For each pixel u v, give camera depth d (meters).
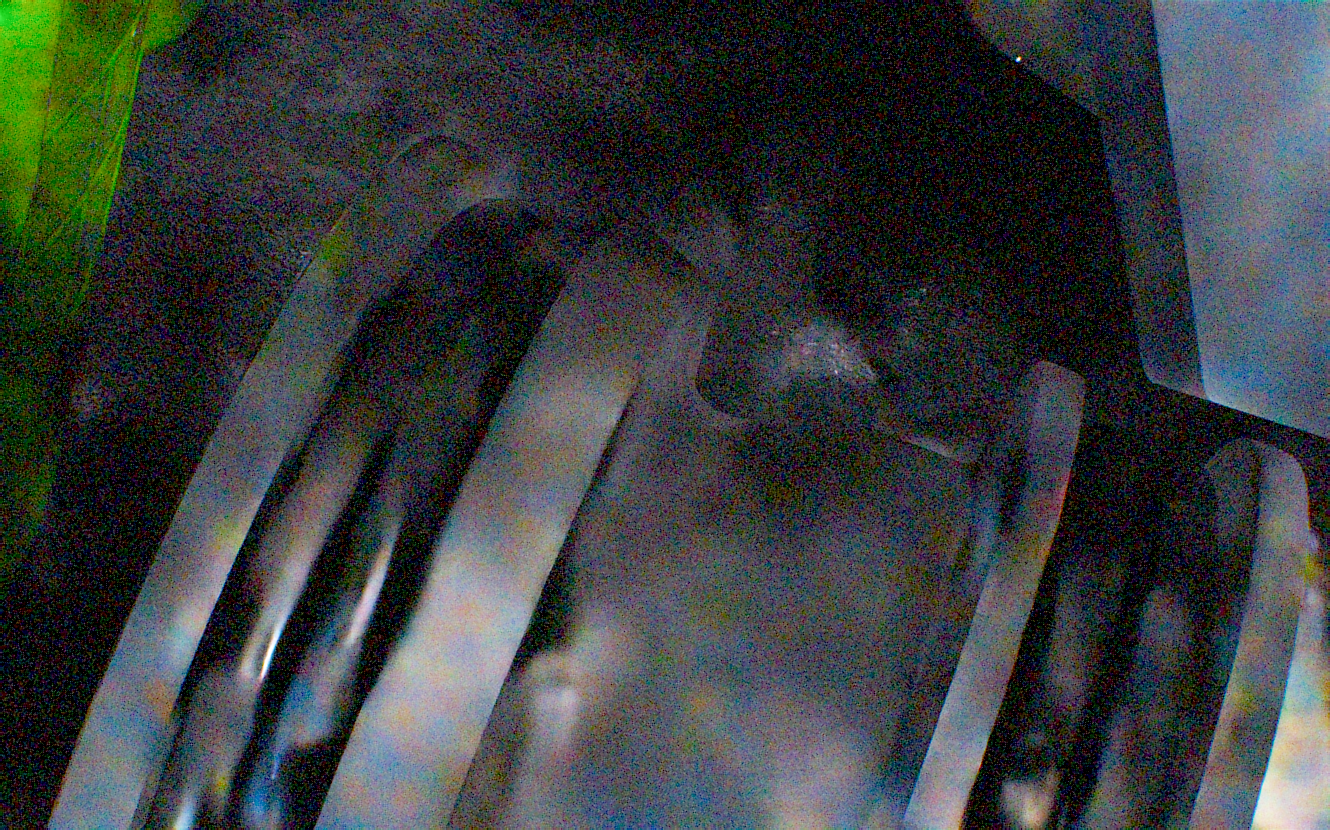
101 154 0.217
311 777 0.161
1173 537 0.176
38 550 0.265
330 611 0.162
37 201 0.204
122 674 0.158
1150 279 0.059
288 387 0.165
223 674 0.161
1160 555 0.174
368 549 0.163
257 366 0.165
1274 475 0.182
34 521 0.255
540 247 0.186
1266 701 0.162
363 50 0.334
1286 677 0.164
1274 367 0.060
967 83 0.356
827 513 0.179
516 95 0.333
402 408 0.171
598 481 0.170
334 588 0.163
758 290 0.317
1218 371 0.062
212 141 0.315
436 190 0.182
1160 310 0.060
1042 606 0.170
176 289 0.296
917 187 0.337
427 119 0.326
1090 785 0.162
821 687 0.169
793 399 0.304
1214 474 0.203
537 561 0.164
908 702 0.169
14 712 0.251
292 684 0.161
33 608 0.260
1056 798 0.161
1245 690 0.162
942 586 0.176
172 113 0.317
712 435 0.190
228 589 0.161
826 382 0.308
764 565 0.175
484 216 0.188
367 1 0.341
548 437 0.168
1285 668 0.164
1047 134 0.351
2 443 0.227
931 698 0.163
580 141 0.330
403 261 0.176
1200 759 0.161
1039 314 0.325
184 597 0.159
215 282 0.298
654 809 0.167
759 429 0.193
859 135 0.343
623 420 0.172
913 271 0.325
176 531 0.160
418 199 0.180
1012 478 0.173
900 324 0.318
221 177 0.311
